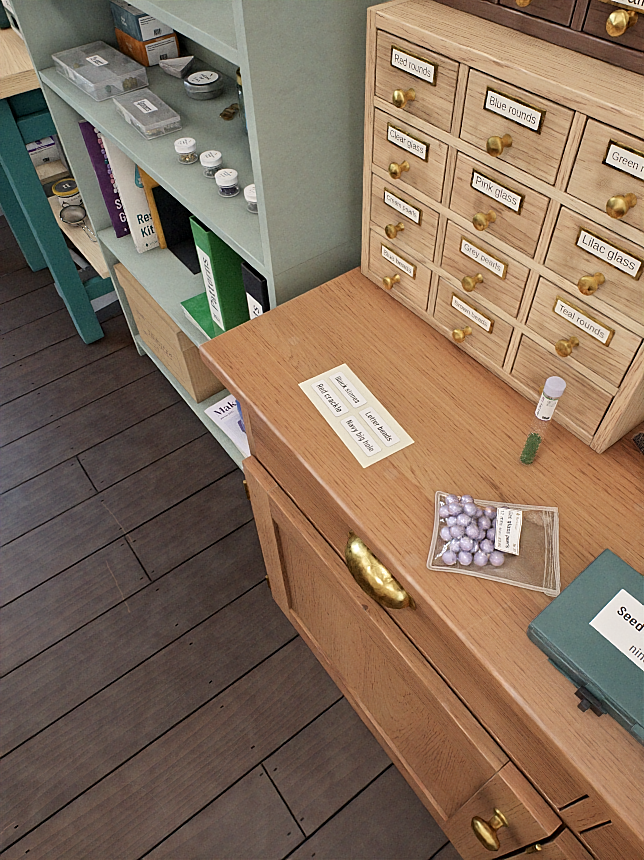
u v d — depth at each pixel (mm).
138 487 1511
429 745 749
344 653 893
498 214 507
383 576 581
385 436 568
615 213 402
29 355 1828
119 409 1676
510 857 671
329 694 1188
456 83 479
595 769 392
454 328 631
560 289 493
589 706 404
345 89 652
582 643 419
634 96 392
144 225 1377
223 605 1311
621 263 434
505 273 532
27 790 1103
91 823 1068
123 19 1160
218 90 1087
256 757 1124
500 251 528
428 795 879
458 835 830
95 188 1413
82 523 1452
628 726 398
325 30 596
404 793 1079
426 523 510
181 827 1059
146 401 1692
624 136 390
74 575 1368
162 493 1497
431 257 605
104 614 1308
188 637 1269
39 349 1842
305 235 749
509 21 469
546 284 502
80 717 1178
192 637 1269
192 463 1551
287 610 1075
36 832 1063
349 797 1079
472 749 592
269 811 1069
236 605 1309
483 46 452
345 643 855
